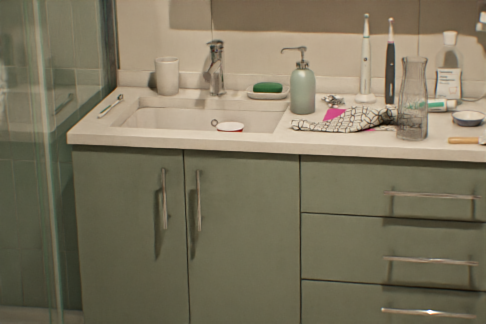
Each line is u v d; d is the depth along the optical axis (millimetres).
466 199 2966
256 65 3455
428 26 3317
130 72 3526
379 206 3019
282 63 3437
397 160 2969
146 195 3141
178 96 3428
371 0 3326
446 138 3001
